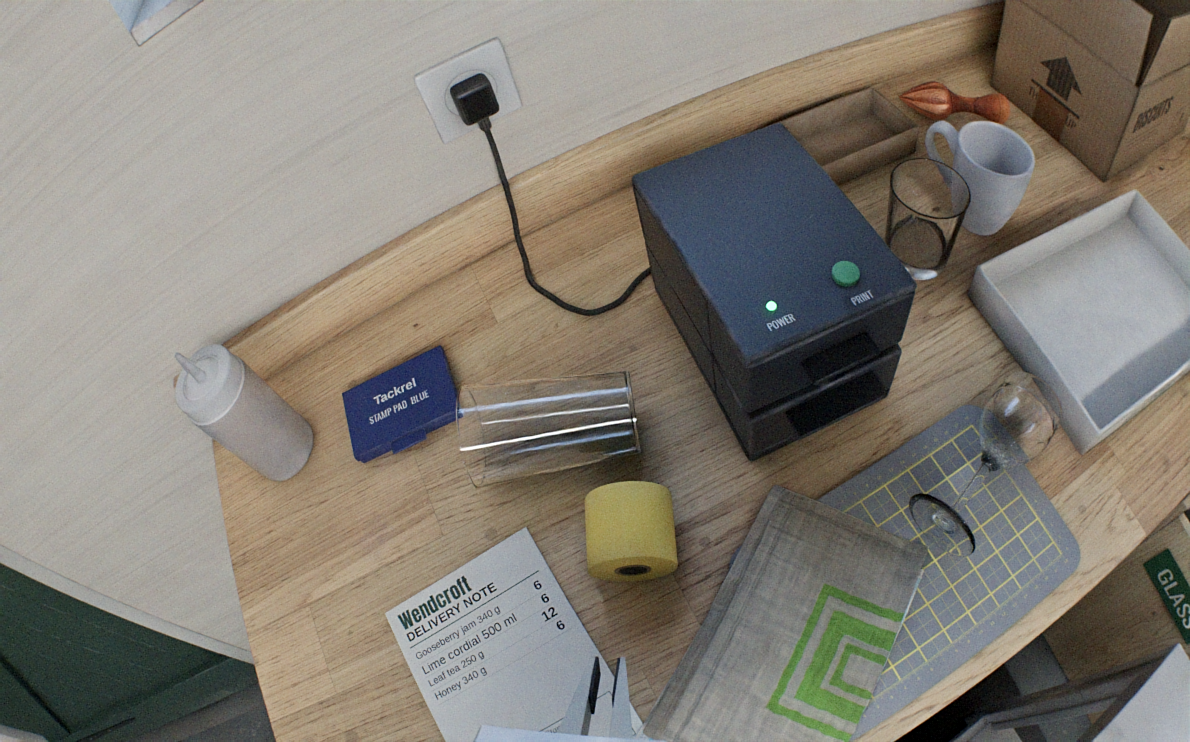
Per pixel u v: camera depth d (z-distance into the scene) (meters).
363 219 0.649
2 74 0.321
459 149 0.638
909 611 0.495
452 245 0.705
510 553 0.579
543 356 0.665
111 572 0.860
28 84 0.345
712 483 0.578
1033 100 0.686
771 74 0.703
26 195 0.414
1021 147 0.572
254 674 1.429
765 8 0.641
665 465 0.593
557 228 0.738
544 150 0.686
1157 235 0.579
